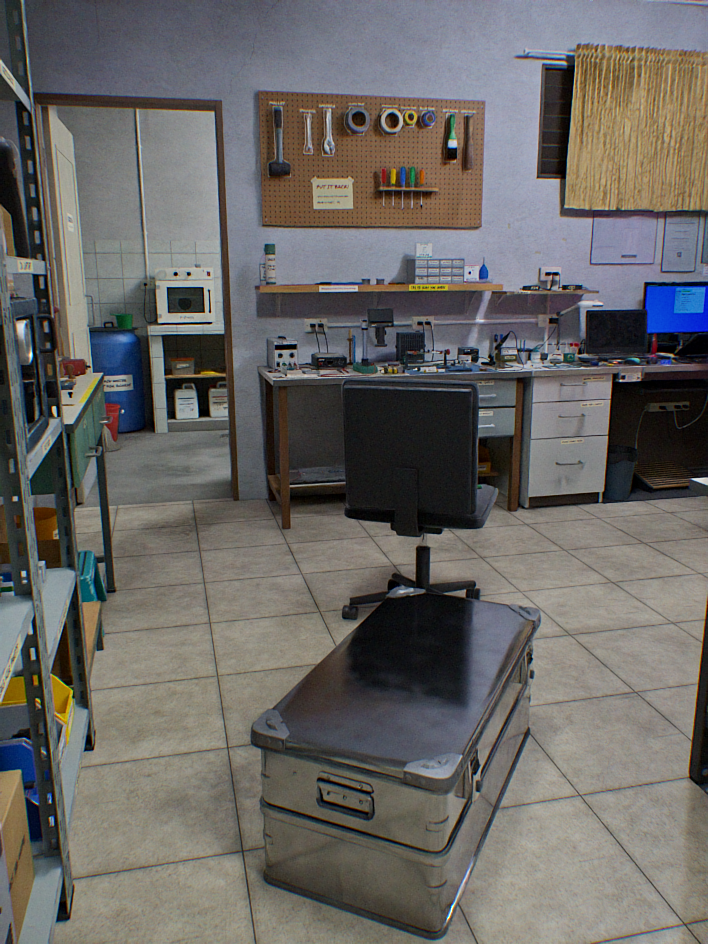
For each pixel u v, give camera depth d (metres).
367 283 4.173
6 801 1.336
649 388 4.286
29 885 1.433
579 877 1.635
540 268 4.483
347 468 2.542
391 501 2.534
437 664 1.800
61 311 4.102
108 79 3.789
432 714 1.595
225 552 3.582
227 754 2.065
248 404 4.305
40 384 1.659
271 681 2.436
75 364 2.845
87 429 2.266
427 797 1.420
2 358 1.308
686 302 4.655
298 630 2.786
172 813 1.839
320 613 2.926
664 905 1.561
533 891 1.599
